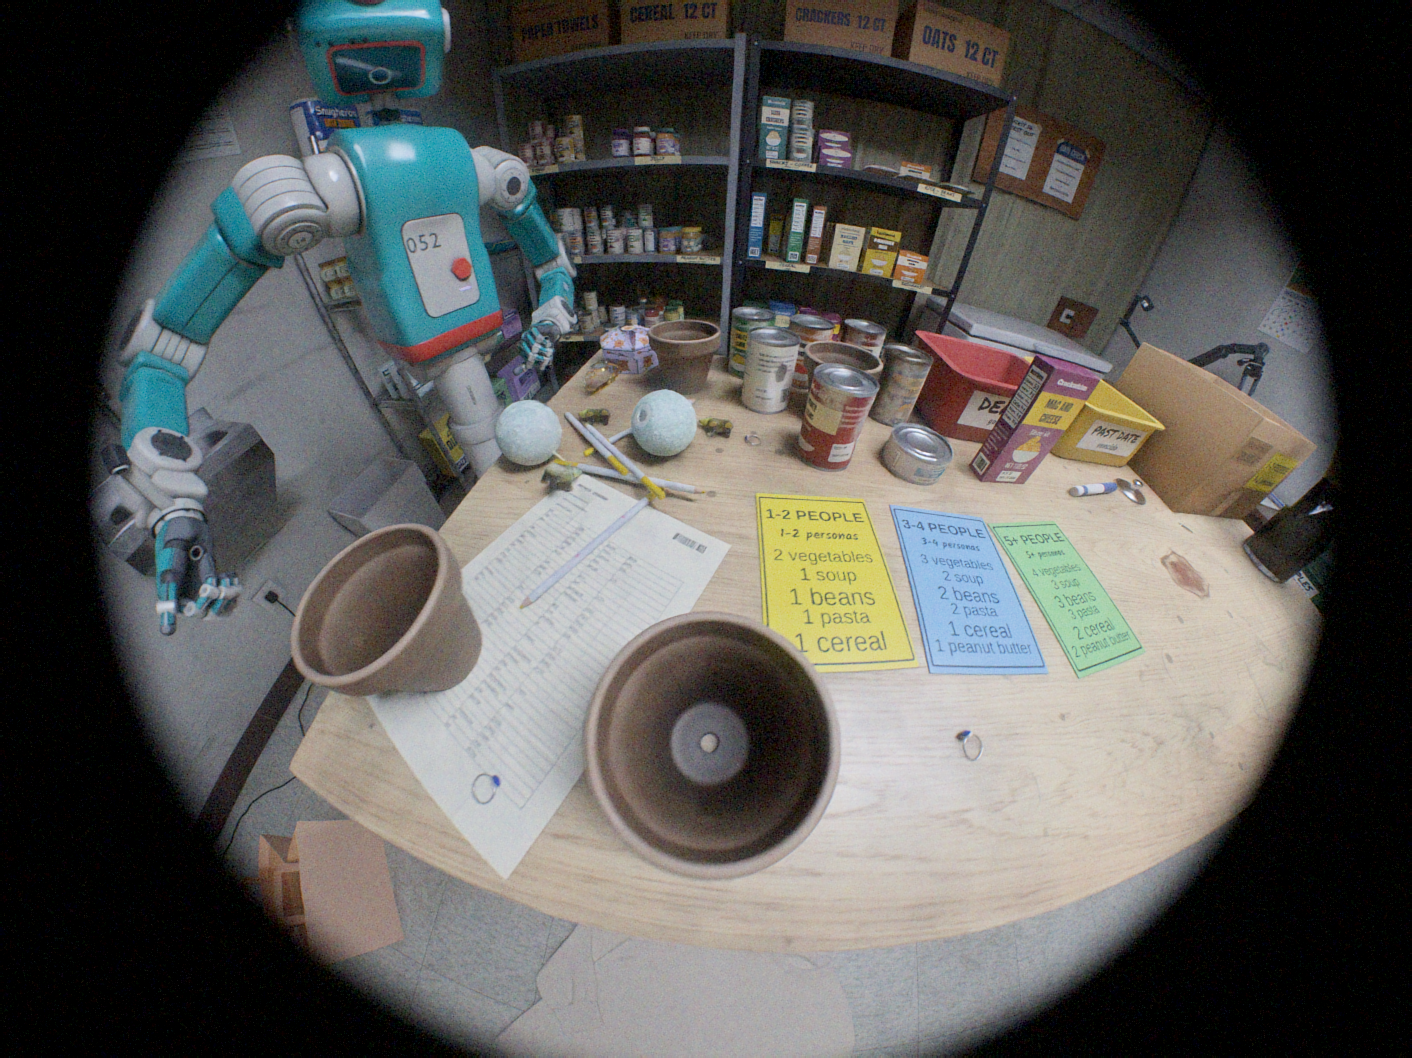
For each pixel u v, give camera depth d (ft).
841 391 1.067
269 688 1.978
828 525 1.089
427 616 0.476
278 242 0.586
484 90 3.515
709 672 0.611
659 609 0.854
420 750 0.524
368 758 0.481
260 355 1.937
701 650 0.568
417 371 1.337
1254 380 2.075
